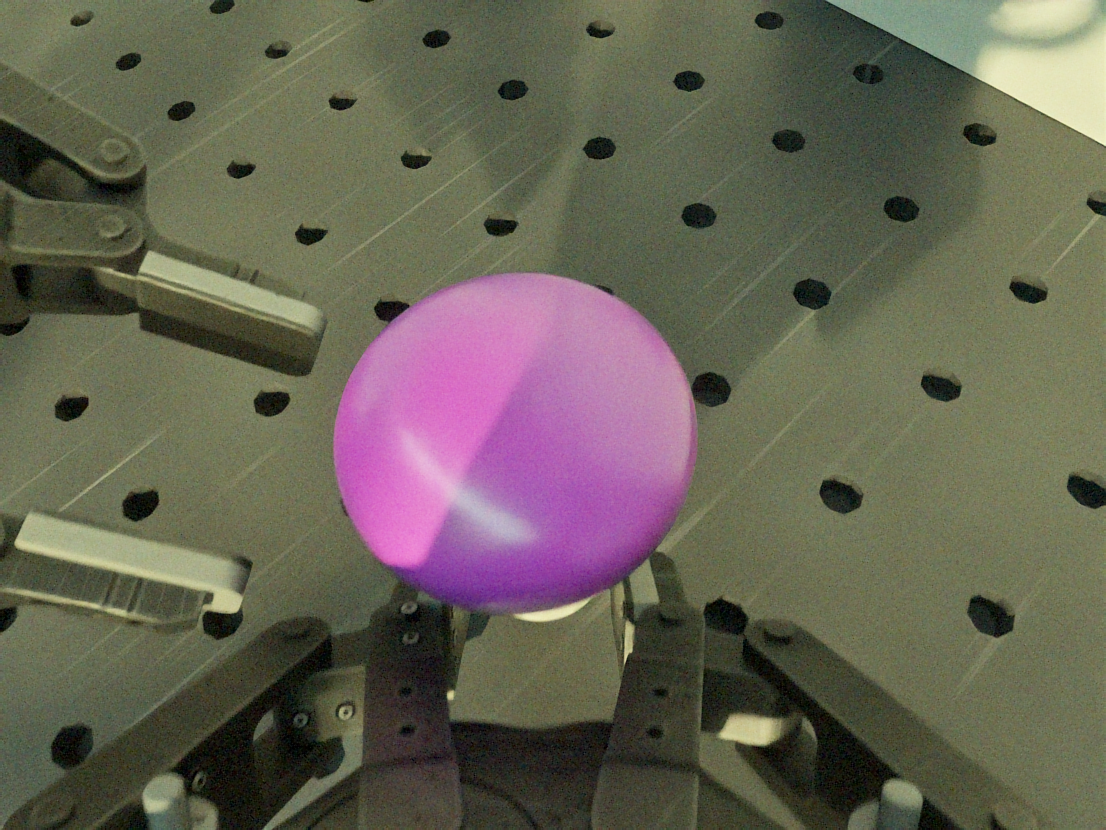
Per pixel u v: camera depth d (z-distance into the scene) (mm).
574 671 208
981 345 245
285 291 166
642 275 268
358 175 301
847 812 113
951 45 299
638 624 140
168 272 153
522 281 134
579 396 119
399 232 285
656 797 89
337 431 127
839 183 280
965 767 103
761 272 265
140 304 159
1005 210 269
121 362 268
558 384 120
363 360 131
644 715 107
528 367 122
